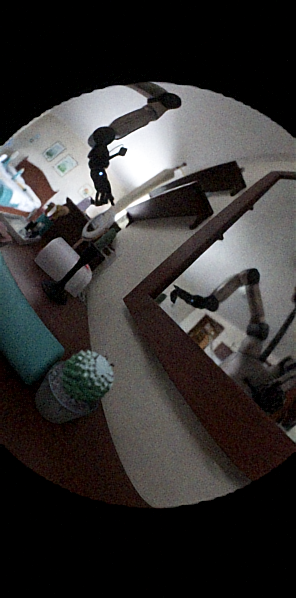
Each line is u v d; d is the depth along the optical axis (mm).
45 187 2245
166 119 862
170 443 132
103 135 239
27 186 1865
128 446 149
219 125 628
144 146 1478
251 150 662
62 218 656
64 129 1660
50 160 1996
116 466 112
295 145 249
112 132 245
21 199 1399
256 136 496
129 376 241
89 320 467
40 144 1616
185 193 458
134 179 2472
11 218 368
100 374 120
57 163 2115
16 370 110
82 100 659
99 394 118
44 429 96
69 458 83
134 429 167
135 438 156
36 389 135
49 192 2342
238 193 465
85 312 476
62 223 667
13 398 94
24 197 1523
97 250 360
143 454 132
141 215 950
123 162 2169
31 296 268
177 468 100
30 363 114
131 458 132
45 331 149
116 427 181
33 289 291
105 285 579
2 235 232
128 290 440
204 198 416
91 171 321
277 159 521
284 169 400
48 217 565
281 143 368
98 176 334
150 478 98
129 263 579
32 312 150
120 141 1633
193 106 542
